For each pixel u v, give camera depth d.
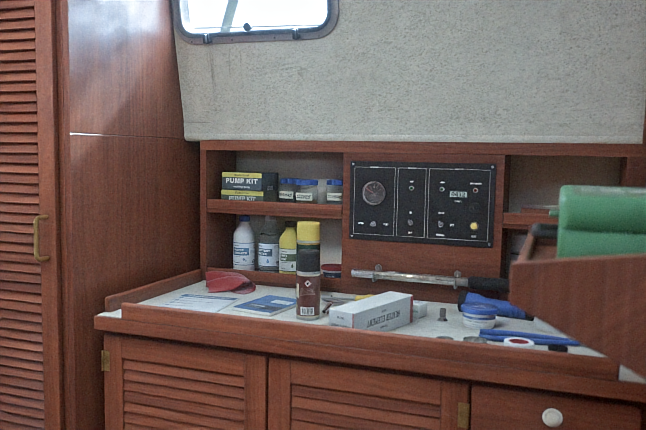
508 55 1.453
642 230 0.675
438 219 1.574
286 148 1.700
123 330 1.385
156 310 1.353
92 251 1.458
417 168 1.581
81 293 1.431
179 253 1.795
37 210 1.405
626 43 1.367
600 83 1.405
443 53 1.501
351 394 1.241
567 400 1.098
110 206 1.509
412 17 1.502
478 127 1.520
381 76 1.566
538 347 1.231
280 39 1.621
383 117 1.592
